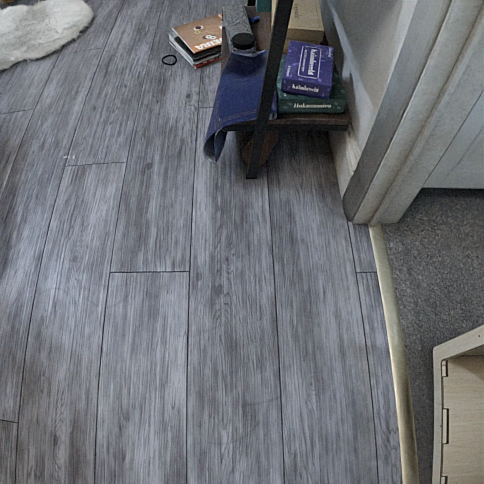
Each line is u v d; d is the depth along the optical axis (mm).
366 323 779
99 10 1410
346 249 862
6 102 1142
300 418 690
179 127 1047
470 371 682
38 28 1300
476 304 789
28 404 694
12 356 742
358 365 737
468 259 844
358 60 766
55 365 737
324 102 760
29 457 640
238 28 894
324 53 761
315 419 688
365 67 727
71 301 807
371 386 715
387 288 812
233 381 728
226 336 772
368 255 854
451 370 686
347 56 842
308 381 725
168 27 1308
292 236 880
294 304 802
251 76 852
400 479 621
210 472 642
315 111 784
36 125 1075
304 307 799
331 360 744
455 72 462
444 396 662
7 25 1333
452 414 643
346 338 765
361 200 809
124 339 768
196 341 767
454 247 861
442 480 582
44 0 1517
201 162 985
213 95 1109
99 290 820
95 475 632
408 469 627
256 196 933
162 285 825
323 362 742
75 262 852
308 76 721
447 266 837
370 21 663
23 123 1084
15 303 802
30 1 1530
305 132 1033
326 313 792
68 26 1283
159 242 876
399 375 720
